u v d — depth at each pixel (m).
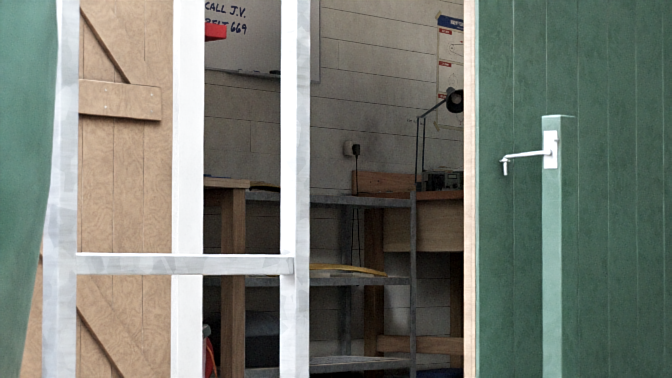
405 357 8.297
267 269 1.889
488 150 3.124
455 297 8.464
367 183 8.088
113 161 4.853
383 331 7.973
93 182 4.793
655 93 3.611
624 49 3.516
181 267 1.789
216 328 6.968
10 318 1.182
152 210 4.956
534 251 3.232
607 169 3.449
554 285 3.068
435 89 8.549
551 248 3.076
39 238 1.234
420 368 8.384
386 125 8.242
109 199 4.835
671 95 3.664
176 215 5.041
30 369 4.606
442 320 8.532
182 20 5.075
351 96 8.050
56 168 1.667
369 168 8.134
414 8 8.440
